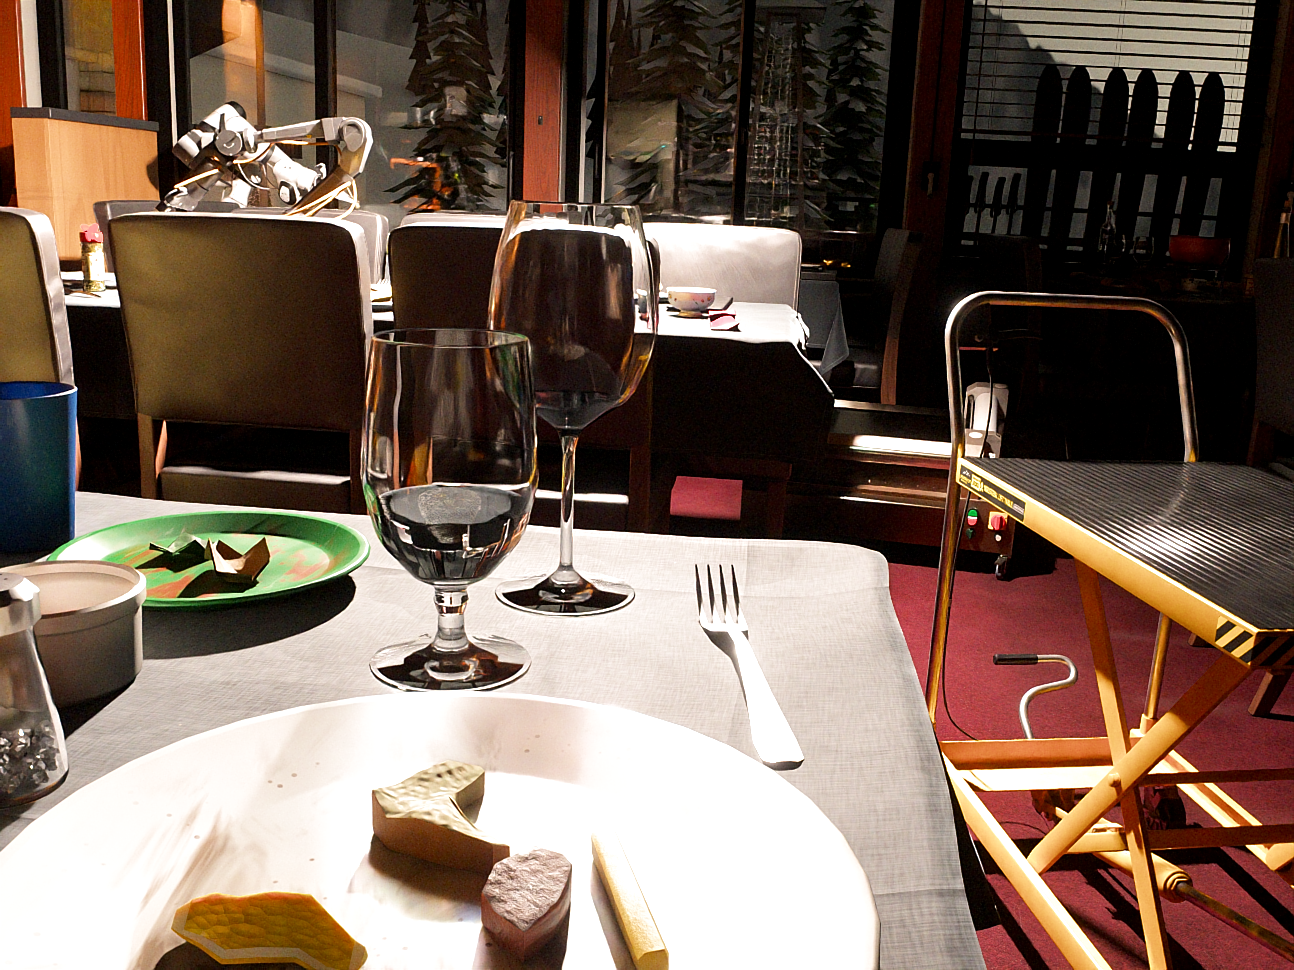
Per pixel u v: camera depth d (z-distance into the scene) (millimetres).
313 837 383
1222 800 1717
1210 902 1405
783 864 367
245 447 2235
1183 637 2798
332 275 1918
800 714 517
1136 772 1255
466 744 446
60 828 360
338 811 400
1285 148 4684
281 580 644
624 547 744
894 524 3266
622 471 2171
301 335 1967
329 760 428
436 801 380
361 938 331
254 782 409
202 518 731
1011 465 1632
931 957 336
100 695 500
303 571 661
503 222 3012
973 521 3181
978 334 1780
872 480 3282
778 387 2088
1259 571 1165
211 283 1950
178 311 1981
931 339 5036
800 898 348
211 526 728
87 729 473
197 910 325
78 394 2251
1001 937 1586
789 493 3266
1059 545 1360
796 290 2936
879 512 3270
